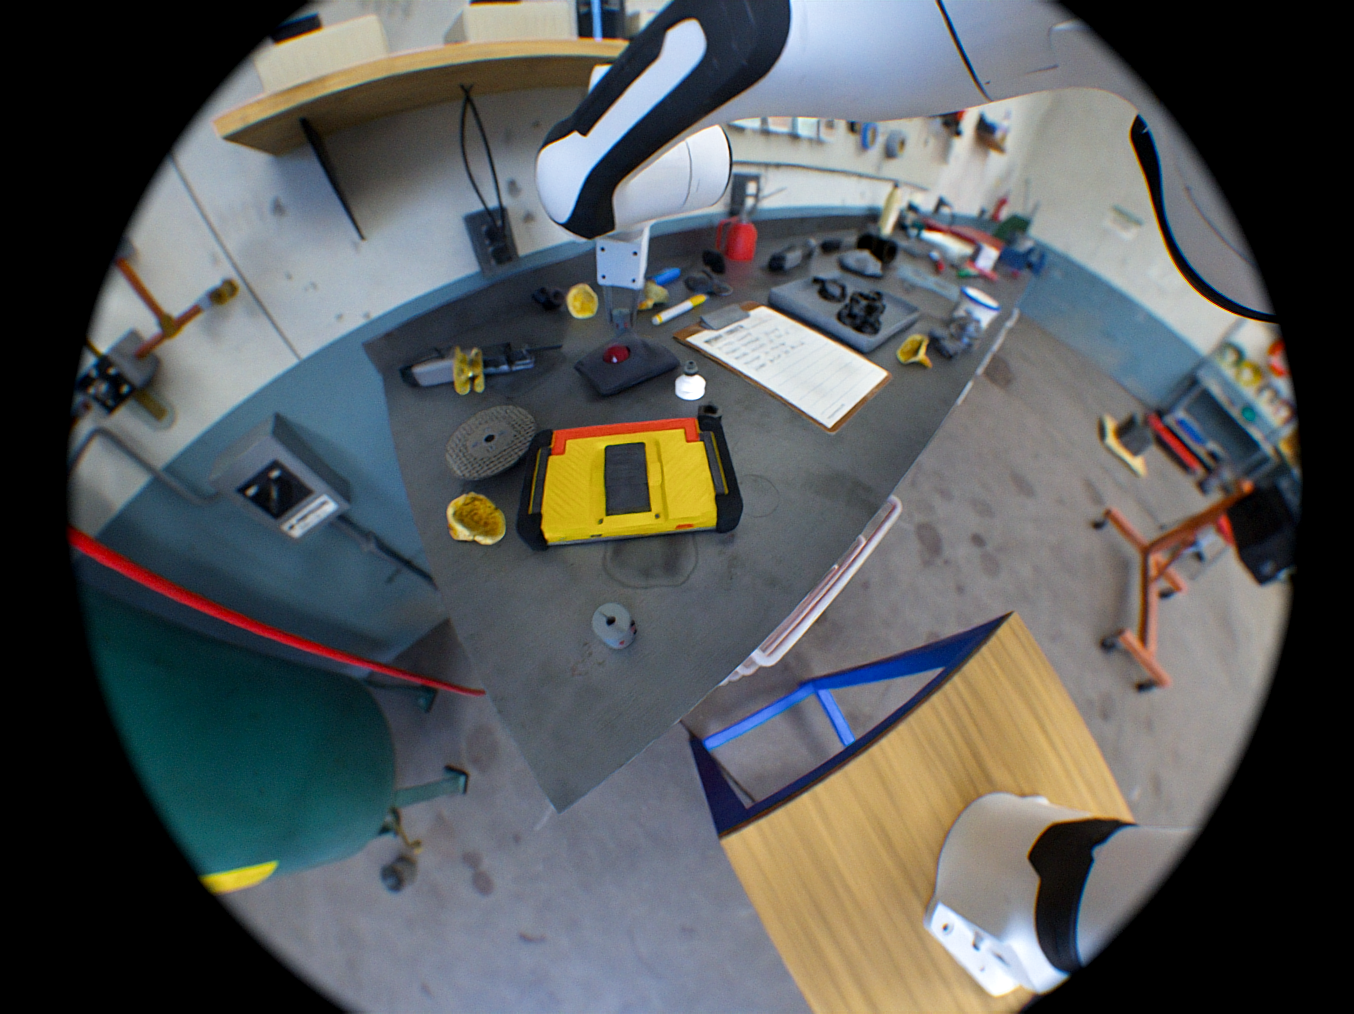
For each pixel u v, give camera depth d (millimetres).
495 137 377
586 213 212
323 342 401
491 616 281
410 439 407
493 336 558
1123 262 1960
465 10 144
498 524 327
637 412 434
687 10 75
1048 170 2066
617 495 318
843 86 90
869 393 472
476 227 441
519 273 578
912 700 305
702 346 520
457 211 429
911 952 135
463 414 434
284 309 323
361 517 644
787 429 423
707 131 208
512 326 577
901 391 486
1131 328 2234
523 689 247
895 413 453
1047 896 87
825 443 411
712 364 500
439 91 233
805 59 82
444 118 308
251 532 439
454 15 198
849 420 439
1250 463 1358
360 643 840
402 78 154
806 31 71
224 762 207
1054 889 87
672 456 356
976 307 628
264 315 302
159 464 246
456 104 303
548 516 310
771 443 408
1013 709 257
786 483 374
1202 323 1457
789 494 366
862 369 505
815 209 985
